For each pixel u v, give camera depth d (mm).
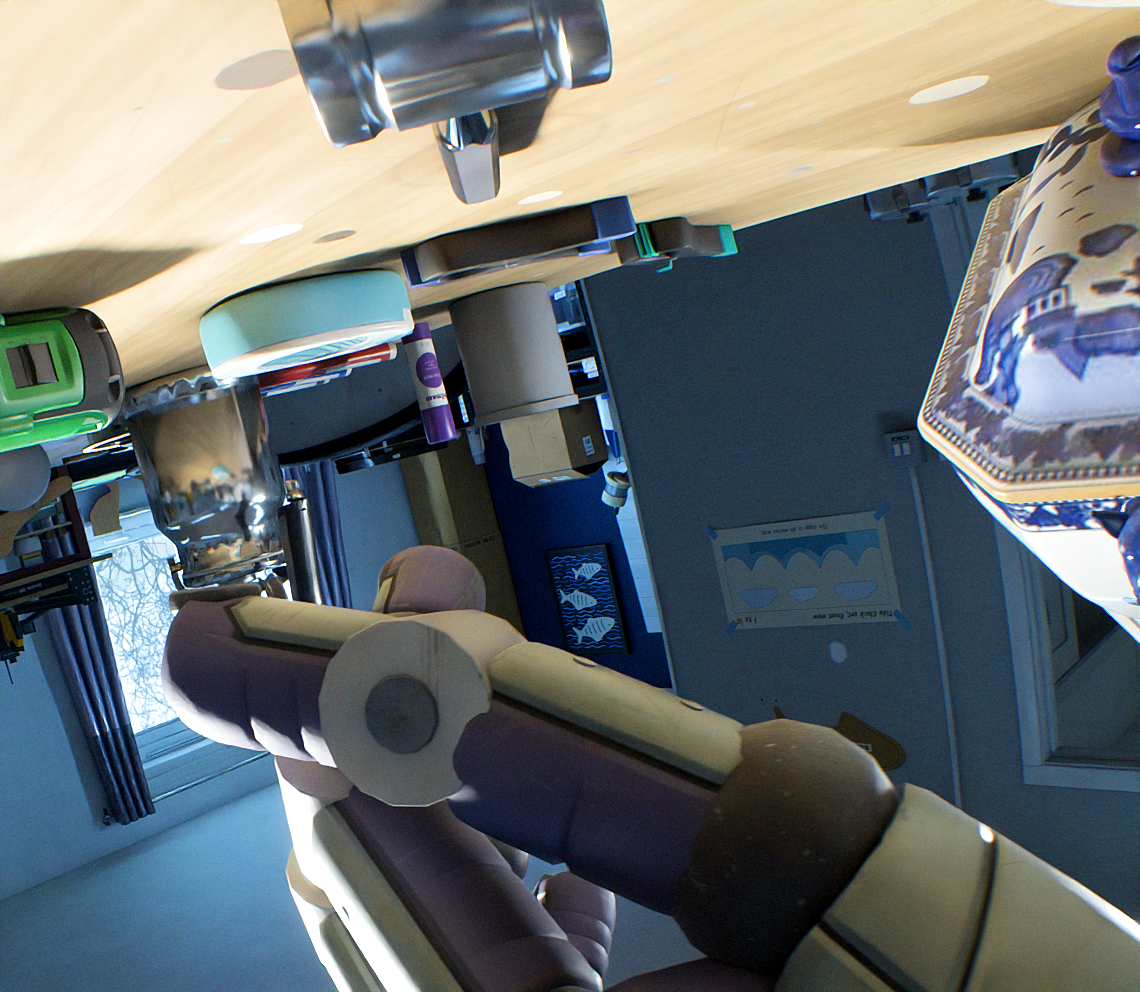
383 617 110
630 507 5414
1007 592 2424
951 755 2691
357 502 6198
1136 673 3526
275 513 882
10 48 202
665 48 291
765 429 2850
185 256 447
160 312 562
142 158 302
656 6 254
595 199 517
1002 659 2503
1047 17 303
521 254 540
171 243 418
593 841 96
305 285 563
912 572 2638
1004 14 293
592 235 531
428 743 102
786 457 2829
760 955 89
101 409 479
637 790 93
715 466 3025
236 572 867
